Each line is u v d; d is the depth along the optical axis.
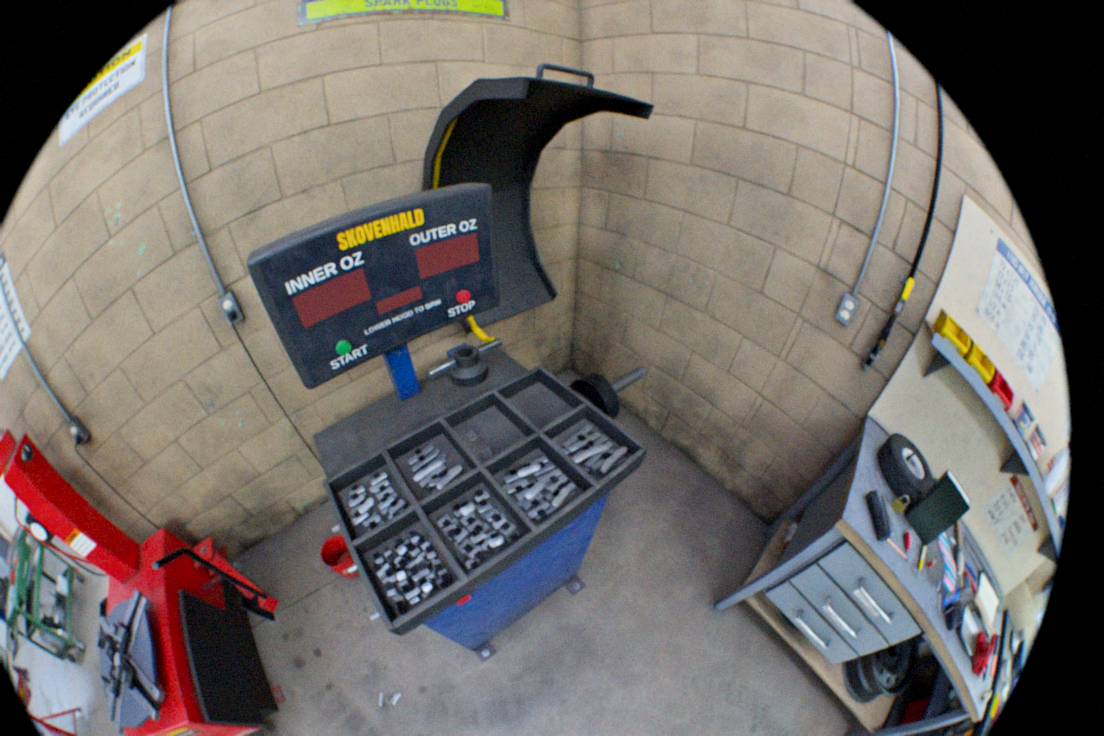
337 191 0.816
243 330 0.899
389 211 0.443
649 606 1.247
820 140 0.428
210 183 0.514
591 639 1.181
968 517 0.375
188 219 0.535
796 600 0.765
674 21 0.417
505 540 0.596
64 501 0.405
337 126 0.650
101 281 0.391
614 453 0.681
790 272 0.822
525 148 0.950
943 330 0.325
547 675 1.097
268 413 1.151
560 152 1.159
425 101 0.736
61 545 1.141
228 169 0.526
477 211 0.533
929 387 0.489
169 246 0.538
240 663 0.883
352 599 1.307
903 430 0.632
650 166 1.012
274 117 0.501
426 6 0.409
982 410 0.286
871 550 0.483
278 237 0.793
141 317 0.582
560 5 0.540
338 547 1.409
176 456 0.923
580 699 1.023
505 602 0.909
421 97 0.717
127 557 0.692
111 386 0.585
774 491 1.308
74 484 0.534
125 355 0.590
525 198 1.159
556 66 0.453
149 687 0.402
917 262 0.362
